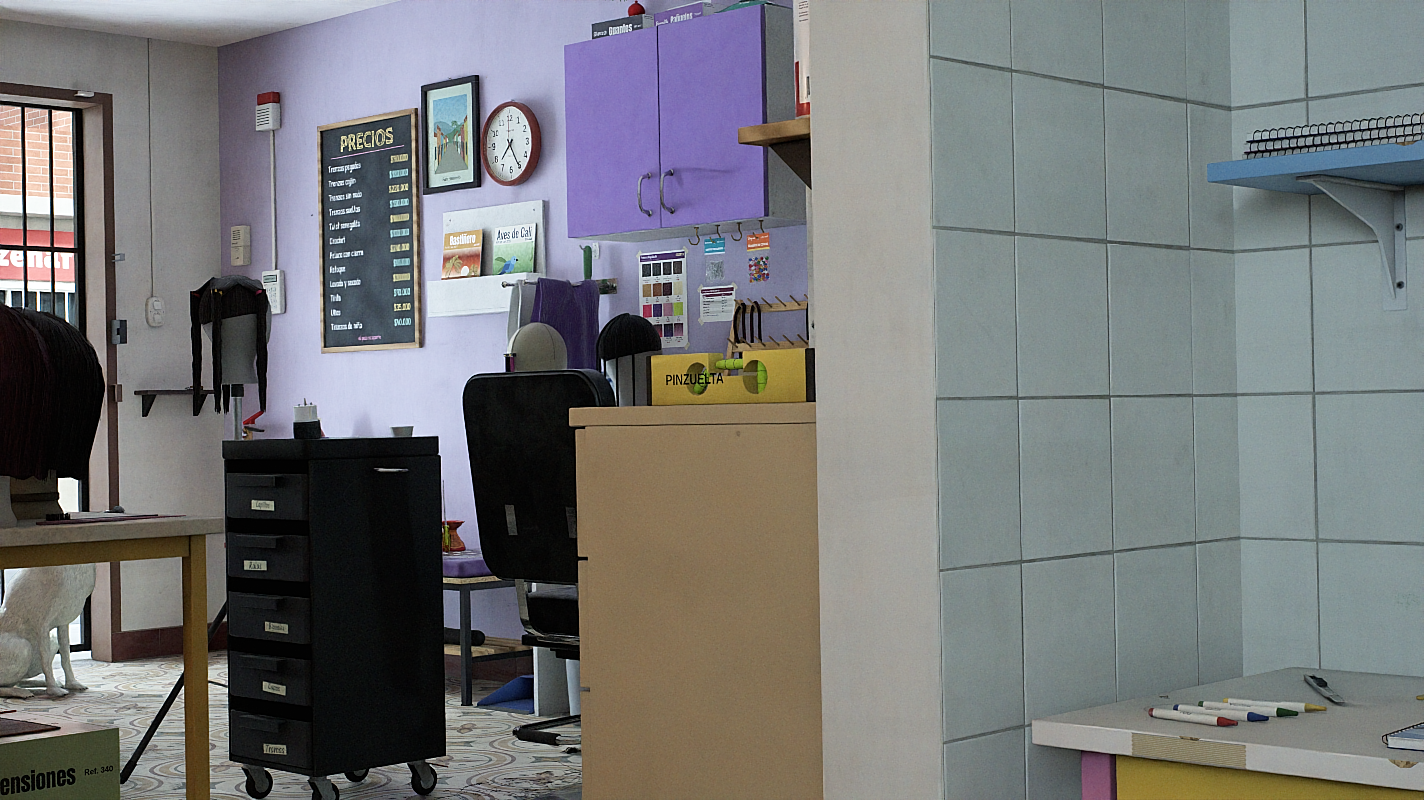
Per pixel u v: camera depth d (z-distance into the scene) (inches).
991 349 72.84
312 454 181.38
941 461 70.66
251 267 311.96
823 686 74.30
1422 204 79.14
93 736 109.07
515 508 176.50
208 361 315.93
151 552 109.75
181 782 200.86
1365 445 80.85
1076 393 76.52
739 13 225.21
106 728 109.84
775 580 77.69
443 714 191.26
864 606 72.92
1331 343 81.83
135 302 307.22
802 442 76.68
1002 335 73.32
